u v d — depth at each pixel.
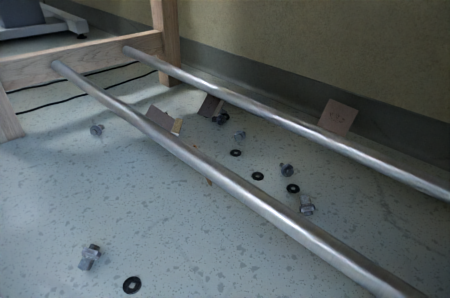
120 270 0.451
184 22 1.138
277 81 0.934
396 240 0.511
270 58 0.921
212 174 0.399
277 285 0.438
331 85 0.812
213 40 1.066
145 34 0.875
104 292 0.423
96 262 0.462
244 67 1.010
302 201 0.549
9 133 0.716
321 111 0.866
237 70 1.039
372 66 0.716
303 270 0.459
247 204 0.366
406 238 0.515
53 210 0.547
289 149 0.730
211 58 1.109
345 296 0.427
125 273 0.448
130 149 0.712
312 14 0.768
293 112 0.891
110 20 1.539
